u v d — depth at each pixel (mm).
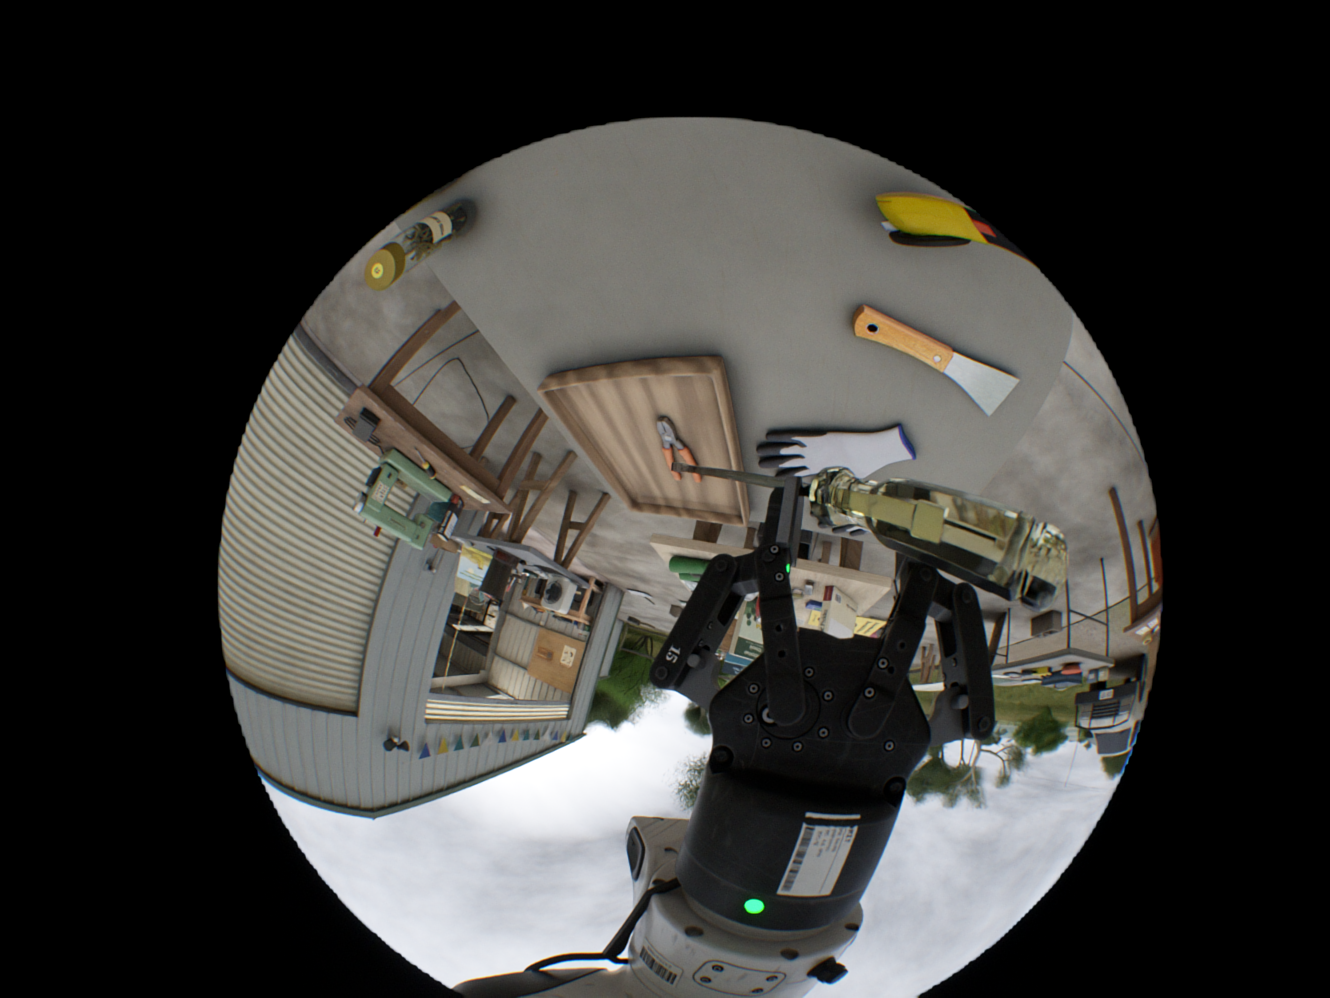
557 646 6557
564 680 6289
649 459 595
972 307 132
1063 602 1503
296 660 1126
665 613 7955
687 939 55
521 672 6671
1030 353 124
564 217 148
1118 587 796
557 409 450
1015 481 952
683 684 127
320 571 1405
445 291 698
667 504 739
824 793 79
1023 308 82
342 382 1073
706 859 75
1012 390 185
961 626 90
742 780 86
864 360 268
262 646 713
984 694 77
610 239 185
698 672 127
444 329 940
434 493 1065
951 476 370
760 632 1326
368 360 1007
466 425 1853
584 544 4119
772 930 57
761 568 126
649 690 16885
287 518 970
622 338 330
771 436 437
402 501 2161
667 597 5962
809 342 275
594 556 4571
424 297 688
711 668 126
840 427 386
